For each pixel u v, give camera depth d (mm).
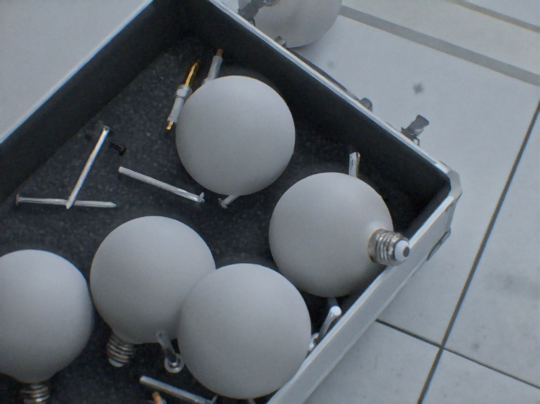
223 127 872
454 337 955
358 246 838
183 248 841
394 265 832
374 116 901
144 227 848
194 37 1029
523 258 982
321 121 977
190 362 797
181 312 809
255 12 973
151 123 993
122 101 1004
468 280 978
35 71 1083
